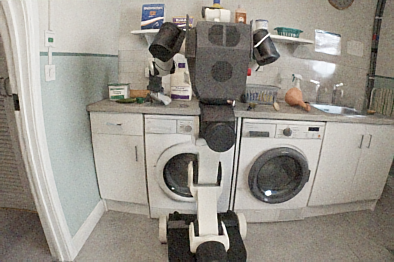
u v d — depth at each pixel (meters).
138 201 1.604
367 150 1.469
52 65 0.979
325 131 1.439
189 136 1.467
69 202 1.174
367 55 1.848
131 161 1.522
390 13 1.736
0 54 1.154
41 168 0.932
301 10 1.781
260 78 1.942
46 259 1.086
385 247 1.258
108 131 1.472
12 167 1.383
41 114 0.914
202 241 1.034
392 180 2.019
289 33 1.842
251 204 1.587
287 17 1.806
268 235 1.494
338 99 1.964
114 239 1.365
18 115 0.866
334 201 1.583
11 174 1.400
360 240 1.319
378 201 1.779
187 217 1.430
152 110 1.409
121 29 1.865
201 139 1.111
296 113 1.414
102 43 1.571
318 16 1.785
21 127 0.881
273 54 0.920
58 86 1.070
